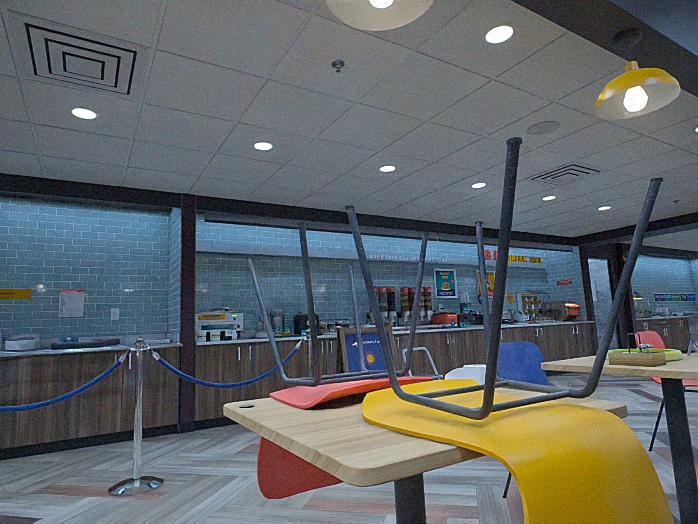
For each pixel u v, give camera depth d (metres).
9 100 2.672
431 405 0.844
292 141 3.434
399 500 1.079
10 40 2.149
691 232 8.161
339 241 6.337
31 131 3.084
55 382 3.776
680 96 2.990
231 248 5.414
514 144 0.631
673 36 2.133
